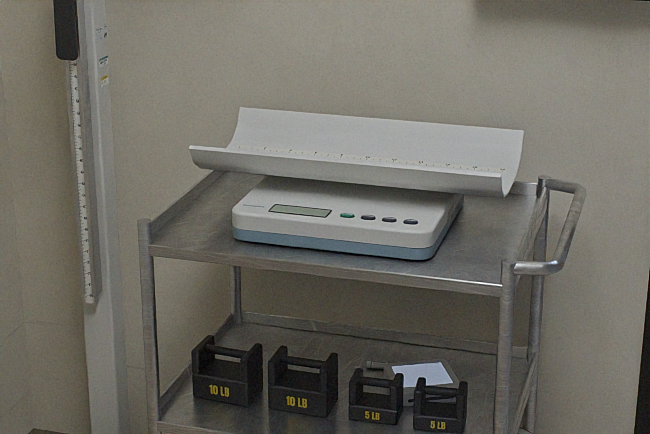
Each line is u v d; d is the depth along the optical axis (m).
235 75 2.686
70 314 3.009
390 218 2.194
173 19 2.683
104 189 2.719
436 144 2.428
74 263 2.958
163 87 2.743
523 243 2.184
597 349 2.662
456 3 2.502
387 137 2.455
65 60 2.602
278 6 2.608
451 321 2.735
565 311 2.653
